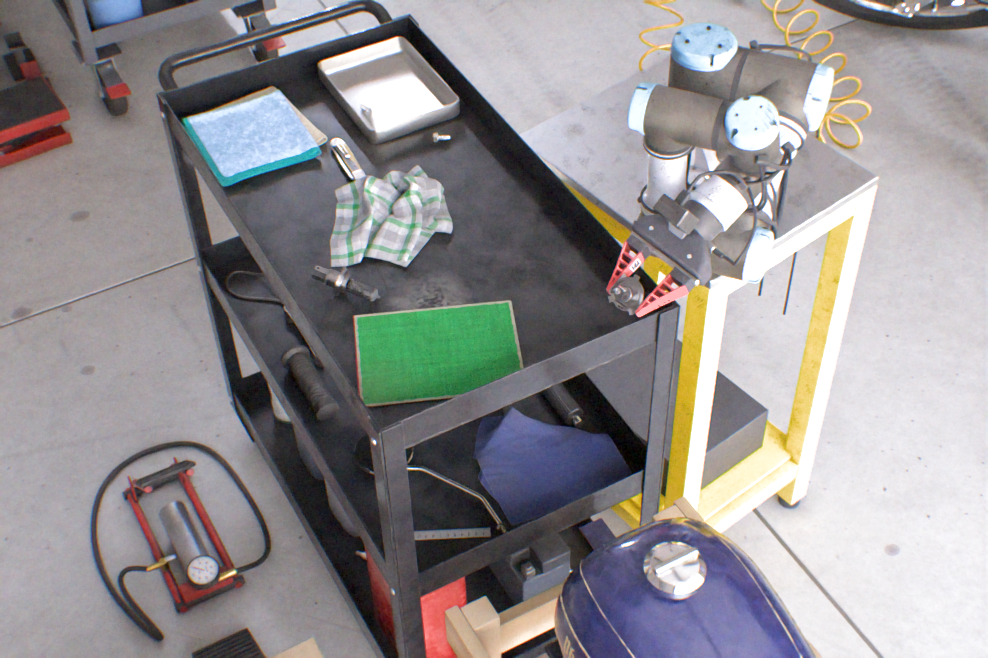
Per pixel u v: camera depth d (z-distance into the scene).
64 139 3.334
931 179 3.212
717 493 2.409
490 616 1.770
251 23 3.483
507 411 2.072
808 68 1.876
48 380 2.816
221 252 2.341
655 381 1.841
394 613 1.931
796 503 2.560
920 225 3.103
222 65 3.564
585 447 2.060
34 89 3.335
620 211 1.975
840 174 2.025
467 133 2.090
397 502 1.726
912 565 2.478
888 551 2.499
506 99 3.449
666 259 1.742
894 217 3.123
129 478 2.564
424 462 2.059
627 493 1.999
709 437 2.366
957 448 2.661
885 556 2.492
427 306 1.836
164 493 2.612
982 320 2.896
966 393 2.757
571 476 2.035
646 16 3.692
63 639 2.397
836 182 2.012
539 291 1.852
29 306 2.964
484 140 2.078
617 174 2.032
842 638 2.377
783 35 3.622
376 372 1.752
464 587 2.064
